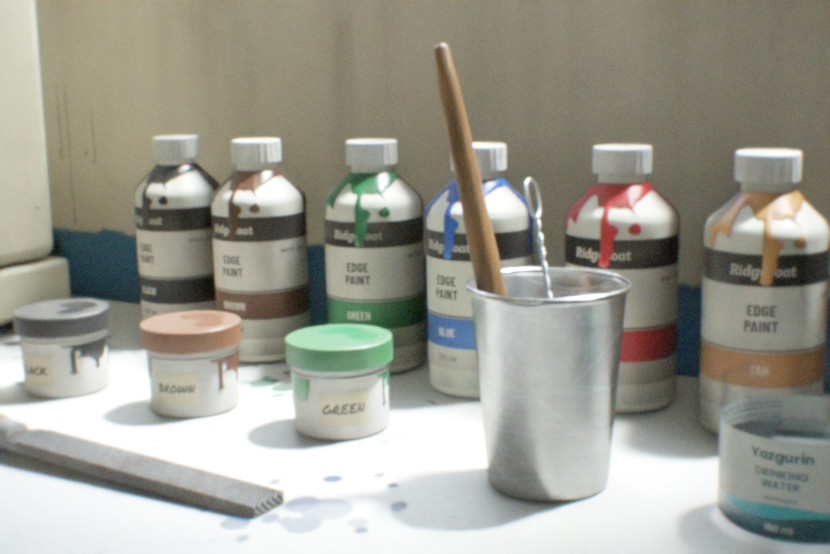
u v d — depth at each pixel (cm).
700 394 59.3
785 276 54.9
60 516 49.7
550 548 45.4
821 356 56.9
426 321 83.2
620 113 72.5
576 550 45.2
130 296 99.4
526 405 49.0
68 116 99.9
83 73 98.0
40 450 55.3
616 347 49.6
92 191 99.8
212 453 57.4
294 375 59.5
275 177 73.8
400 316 70.4
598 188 61.8
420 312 71.8
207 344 62.3
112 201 98.7
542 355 48.2
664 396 62.5
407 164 81.8
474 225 50.8
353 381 58.3
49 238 85.2
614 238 60.2
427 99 80.0
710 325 57.5
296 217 73.8
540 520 48.2
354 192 69.4
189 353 62.0
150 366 63.6
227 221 72.8
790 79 66.5
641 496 50.5
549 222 76.5
